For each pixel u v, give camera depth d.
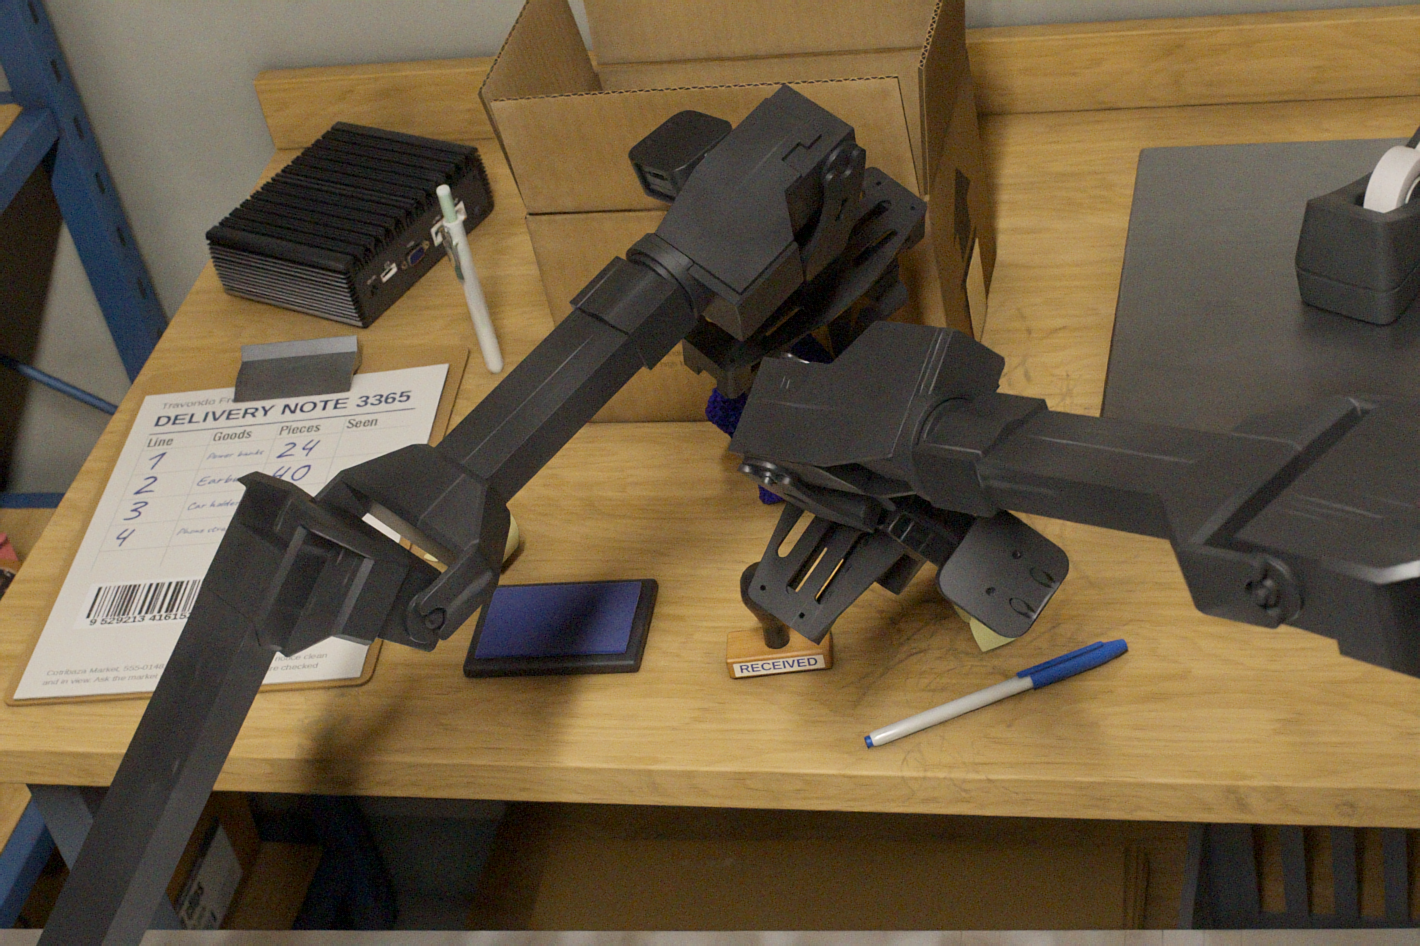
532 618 1.404
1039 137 1.707
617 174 1.422
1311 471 0.849
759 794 1.306
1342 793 1.214
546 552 1.465
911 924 2.026
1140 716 1.272
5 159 1.824
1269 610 0.831
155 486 1.583
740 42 1.544
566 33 1.539
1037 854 2.052
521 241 1.731
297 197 1.732
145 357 2.021
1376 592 0.788
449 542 1.119
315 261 1.662
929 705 1.307
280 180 1.751
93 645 1.471
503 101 1.399
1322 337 1.391
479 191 1.749
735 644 1.348
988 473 0.963
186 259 2.015
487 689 1.383
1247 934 1.238
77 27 1.889
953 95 1.465
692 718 1.334
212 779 1.100
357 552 1.073
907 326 1.024
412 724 1.372
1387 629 0.795
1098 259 1.584
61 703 1.442
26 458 2.206
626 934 1.317
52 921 1.117
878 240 1.415
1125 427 0.944
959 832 2.127
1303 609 0.827
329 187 1.733
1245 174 1.528
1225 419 1.353
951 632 1.346
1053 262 1.591
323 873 2.360
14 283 2.073
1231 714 1.261
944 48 1.416
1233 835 1.911
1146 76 1.693
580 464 1.523
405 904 2.488
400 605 1.102
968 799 1.274
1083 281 1.569
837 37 1.527
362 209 1.700
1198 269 1.462
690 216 1.191
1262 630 1.302
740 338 1.195
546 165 1.427
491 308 1.674
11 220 2.029
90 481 1.609
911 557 1.205
